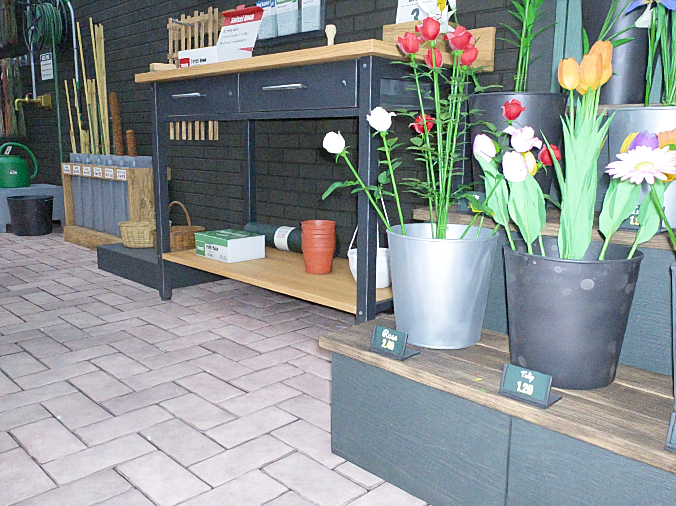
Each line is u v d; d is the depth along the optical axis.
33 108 4.717
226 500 1.112
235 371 1.731
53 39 3.969
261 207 2.796
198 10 2.967
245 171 2.701
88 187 3.666
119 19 3.552
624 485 0.840
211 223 3.112
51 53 4.195
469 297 1.139
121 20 3.536
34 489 1.141
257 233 2.574
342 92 1.626
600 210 1.412
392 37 1.864
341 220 2.431
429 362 1.093
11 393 1.575
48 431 1.366
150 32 3.318
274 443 1.322
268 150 2.709
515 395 0.940
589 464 0.873
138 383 1.642
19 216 4.027
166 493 1.131
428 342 1.162
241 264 2.231
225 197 2.994
